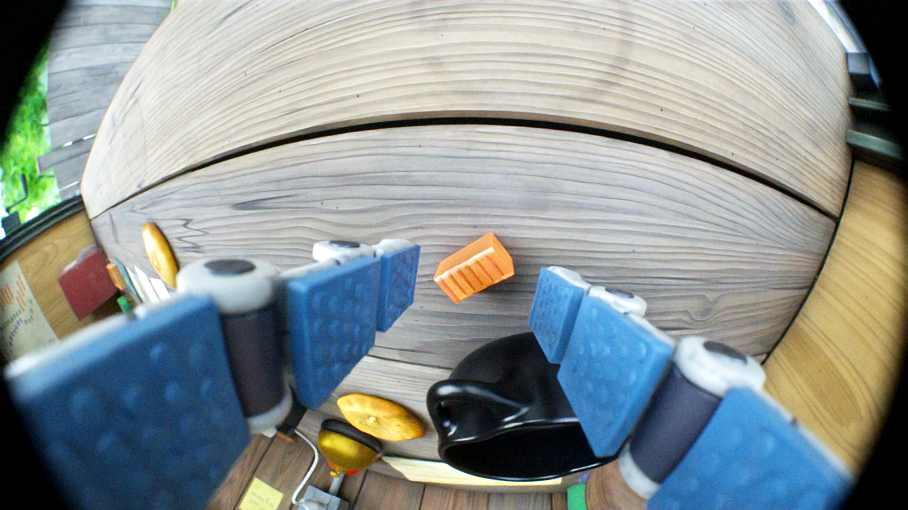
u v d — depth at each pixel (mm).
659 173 77
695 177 73
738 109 51
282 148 98
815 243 56
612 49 59
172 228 144
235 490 257
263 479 304
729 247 82
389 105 83
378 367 162
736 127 55
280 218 116
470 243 107
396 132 89
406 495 338
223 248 138
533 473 116
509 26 63
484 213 99
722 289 93
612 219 91
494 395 80
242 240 130
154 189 128
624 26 53
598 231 94
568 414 71
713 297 96
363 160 96
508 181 91
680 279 96
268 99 85
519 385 84
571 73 67
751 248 77
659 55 54
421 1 61
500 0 58
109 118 90
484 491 340
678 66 54
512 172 90
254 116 89
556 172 86
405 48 71
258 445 371
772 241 71
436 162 92
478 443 135
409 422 183
